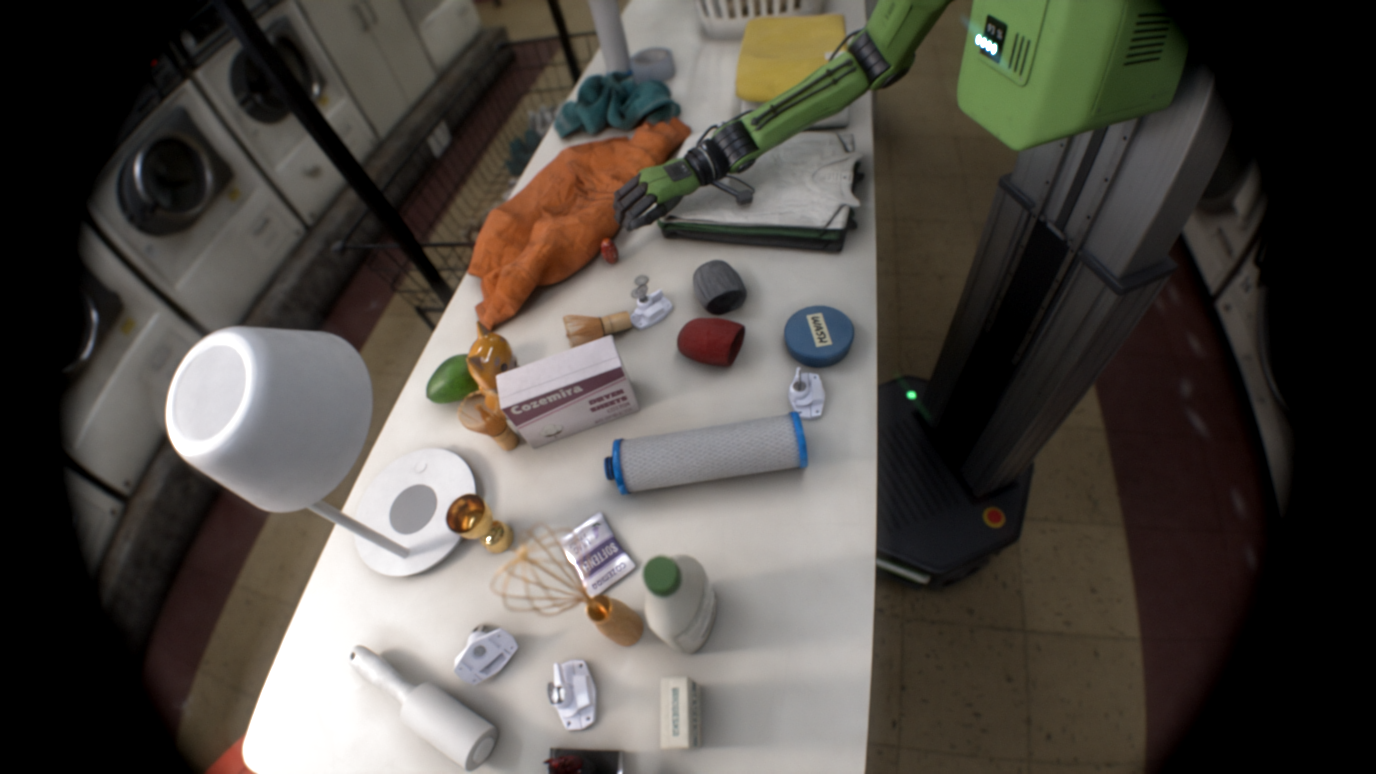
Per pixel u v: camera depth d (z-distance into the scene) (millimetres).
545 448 776
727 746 535
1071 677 1183
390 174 2686
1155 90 440
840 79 845
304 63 2169
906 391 1415
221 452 428
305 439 474
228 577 1714
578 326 899
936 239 2038
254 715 616
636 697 576
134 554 1581
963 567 1231
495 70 3455
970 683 1225
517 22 4100
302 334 518
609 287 939
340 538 747
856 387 747
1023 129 492
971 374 1070
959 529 1196
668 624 481
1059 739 1116
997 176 2188
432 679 618
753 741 534
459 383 802
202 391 445
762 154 912
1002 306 902
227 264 2008
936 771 1136
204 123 1826
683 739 465
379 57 2647
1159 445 1449
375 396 2063
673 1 1635
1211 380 1522
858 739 519
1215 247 1584
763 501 678
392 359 2161
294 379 466
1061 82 436
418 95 2971
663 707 483
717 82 1280
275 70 897
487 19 4289
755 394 768
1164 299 1718
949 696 1218
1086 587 1288
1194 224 1700
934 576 1174
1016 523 1180
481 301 974
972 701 1202
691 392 788
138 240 1646
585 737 560
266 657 1533
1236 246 1462
